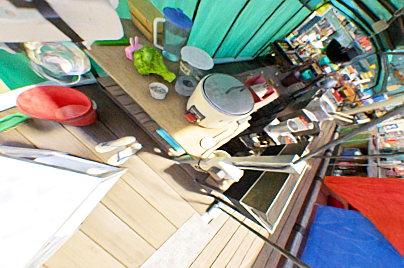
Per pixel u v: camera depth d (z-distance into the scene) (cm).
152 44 61.9
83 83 86.2
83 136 79.6
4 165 31.2
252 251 106.3
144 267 72.9
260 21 133.8
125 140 88.2
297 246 123.6
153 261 75.4
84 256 64.5
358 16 121.3
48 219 31.7
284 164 19.9
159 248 78.6
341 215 127.2
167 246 80.8
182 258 82.3
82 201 35.6
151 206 84.2
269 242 57.5
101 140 83.2
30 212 30.8
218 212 98.6
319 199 173.8
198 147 55.4
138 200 82.0
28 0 8.9
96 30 15.8
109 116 89.8
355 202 129.0
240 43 161.0
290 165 19.2
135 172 86.2
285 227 130.8
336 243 109.4
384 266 86.6
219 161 30.7
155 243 79.0
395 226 98.9
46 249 46.4
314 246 115.0
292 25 182.0
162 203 87.6
